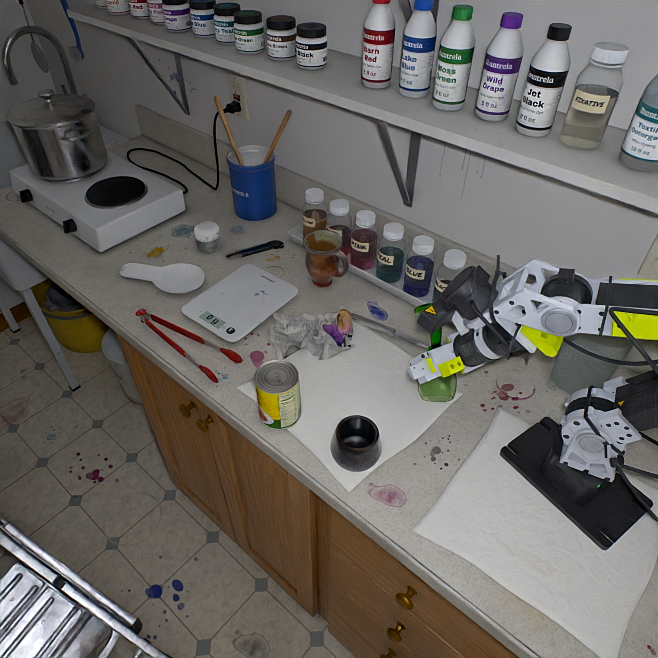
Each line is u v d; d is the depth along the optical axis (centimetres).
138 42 159.1
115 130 197.4
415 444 91.7
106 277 125.1
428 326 76.6
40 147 135.1
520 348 71.1
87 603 142.3
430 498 84.4
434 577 75.6
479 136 82.2
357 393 99.8
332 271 118.2
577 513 81.4
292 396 89.1
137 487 185.2
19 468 190.3
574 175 74.2
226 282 121.1
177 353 107.2
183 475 157.9
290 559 130.9
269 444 91.7
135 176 145.6
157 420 143.8
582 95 74.5
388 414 96.3
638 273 95.1
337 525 96.3
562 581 75.0
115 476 188.3
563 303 63.5
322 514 104.1
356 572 102.8
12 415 207.4
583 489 79.7
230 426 106.6
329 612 130.7
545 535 79.9
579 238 99.6
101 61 178.6
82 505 180.2
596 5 78.6
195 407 114.3
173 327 110.2
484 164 104.7
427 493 85.0
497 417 95.9
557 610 72.2
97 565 165.5
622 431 70.9
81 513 178.0
